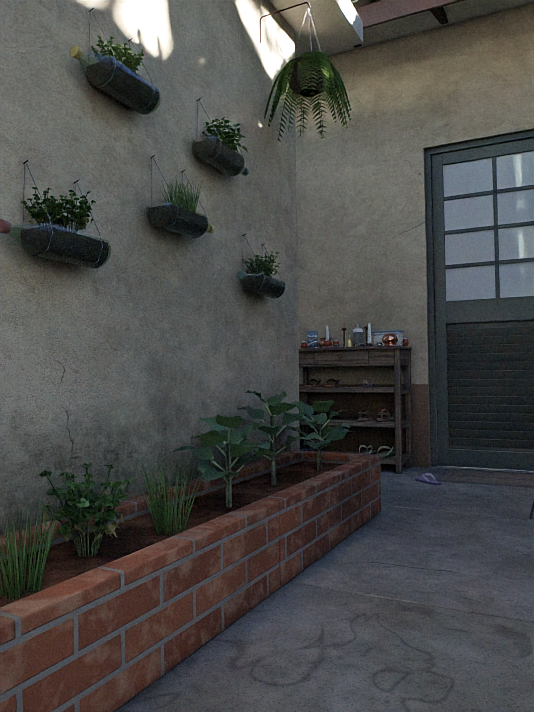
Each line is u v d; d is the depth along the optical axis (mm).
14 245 1418
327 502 2038
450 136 3785
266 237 2625
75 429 1584
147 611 1163
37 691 916
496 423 3672
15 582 1078
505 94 3629
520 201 3638
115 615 1080
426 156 3886
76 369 1593
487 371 3702
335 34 2986
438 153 3864
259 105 2591
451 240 3834
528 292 3609
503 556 1962
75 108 1605
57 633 956
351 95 4110
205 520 1660
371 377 4010
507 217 3673
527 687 1139
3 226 1311
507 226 3663
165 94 1975
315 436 2108
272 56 2720
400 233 3931
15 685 879
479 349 3735
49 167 1520
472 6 3600
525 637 1357
